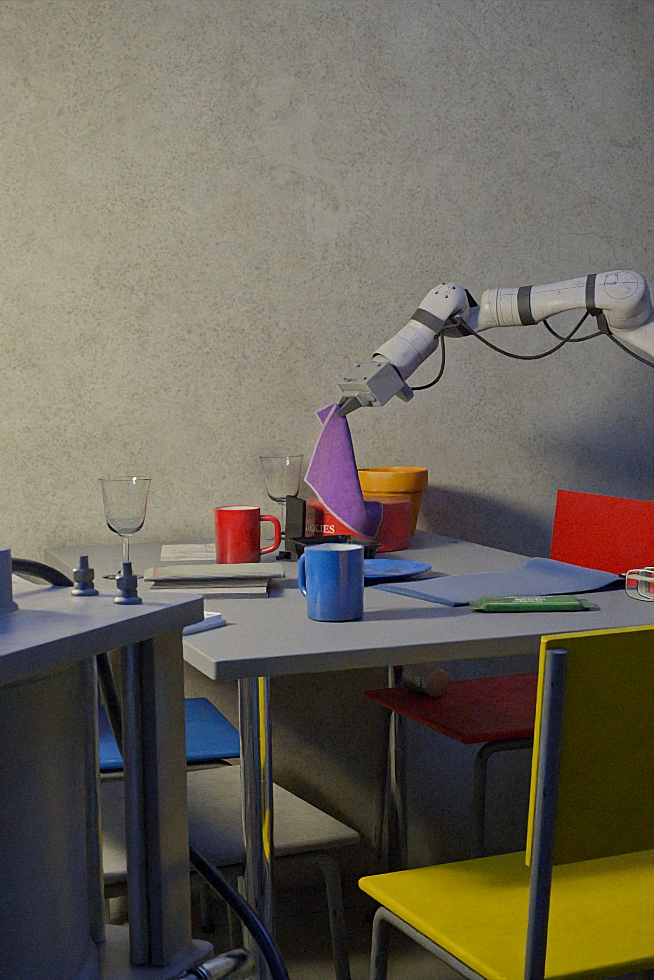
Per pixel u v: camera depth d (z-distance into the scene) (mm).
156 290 3009
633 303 2715
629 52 3311
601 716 1522
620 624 2017
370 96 3125
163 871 1515
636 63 3318
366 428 3173
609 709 1524
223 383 3067
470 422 3249
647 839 1577
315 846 2047
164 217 3004
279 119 3066
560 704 1481
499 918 1748
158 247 3005
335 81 3099
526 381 3285
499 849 3344
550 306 2773
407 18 3139
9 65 2887
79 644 1350
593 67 3285
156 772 1503
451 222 3203
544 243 3276
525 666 3333
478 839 2614
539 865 1513
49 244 2935
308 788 3188
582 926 1718
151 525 3039
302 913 3057
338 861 3221
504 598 2167
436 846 3293
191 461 3057
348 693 3202
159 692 1502
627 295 2717
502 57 3214
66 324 2957
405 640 1932
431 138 3175
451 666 3275
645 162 3342
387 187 3151
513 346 3269
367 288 3152
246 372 3081
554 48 3252
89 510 2997
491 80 3210
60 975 1416
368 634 1979
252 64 3040
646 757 1554
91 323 2972
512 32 3218
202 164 3022
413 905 1795
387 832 3253
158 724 1502
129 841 1523
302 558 2146
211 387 3060
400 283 3175
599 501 2947
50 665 1313
